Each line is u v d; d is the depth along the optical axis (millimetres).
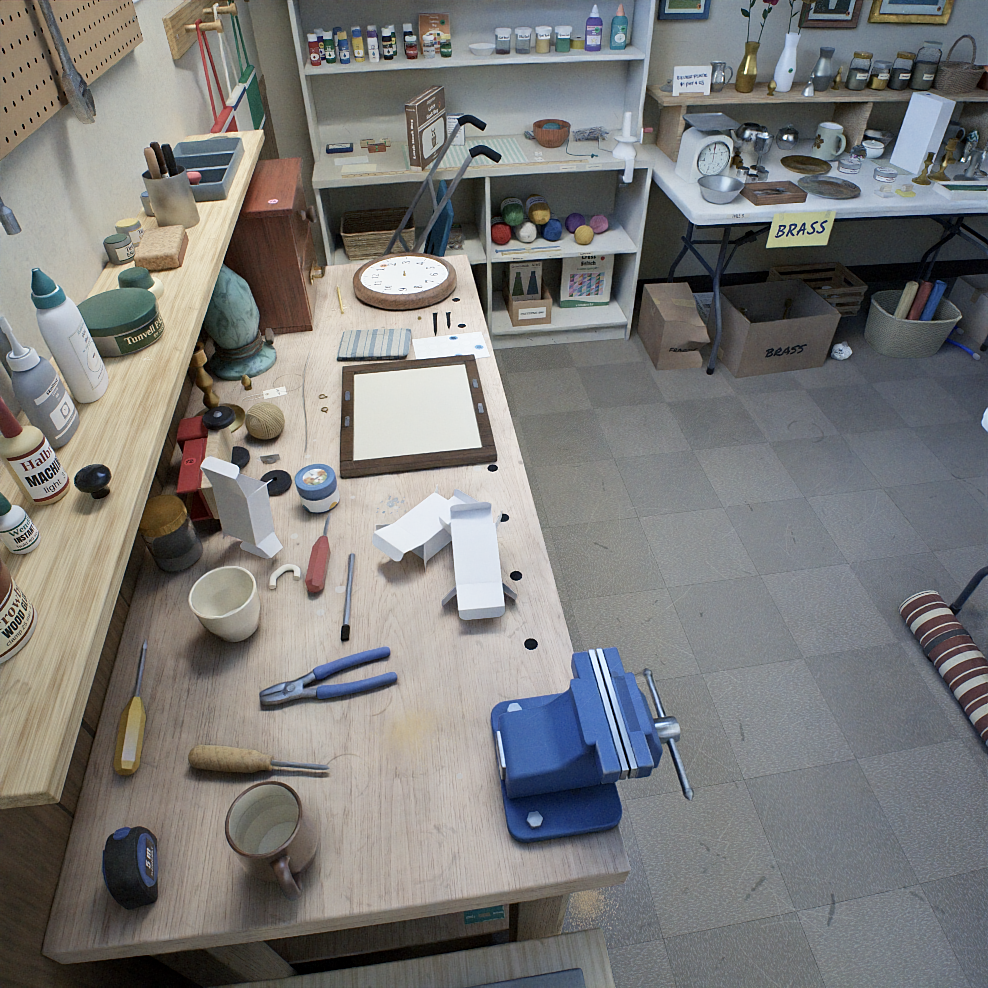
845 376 2897
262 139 1471
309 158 2722
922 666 1879
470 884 709
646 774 685
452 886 708
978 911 1429
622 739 694
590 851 732
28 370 651
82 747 800
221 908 691
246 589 946
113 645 913
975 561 2150
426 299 1563
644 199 2661
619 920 1444
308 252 1549
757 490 2397
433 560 1031
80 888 703
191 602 881
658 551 2200
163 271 990
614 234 2901
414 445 1210
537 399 2792
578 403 2770
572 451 2557
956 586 2079
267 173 1459
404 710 855
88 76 948
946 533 2239
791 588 2085
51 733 473
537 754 736
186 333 861
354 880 712
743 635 1966
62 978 688
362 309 1578
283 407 1311
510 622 949
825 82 2608
